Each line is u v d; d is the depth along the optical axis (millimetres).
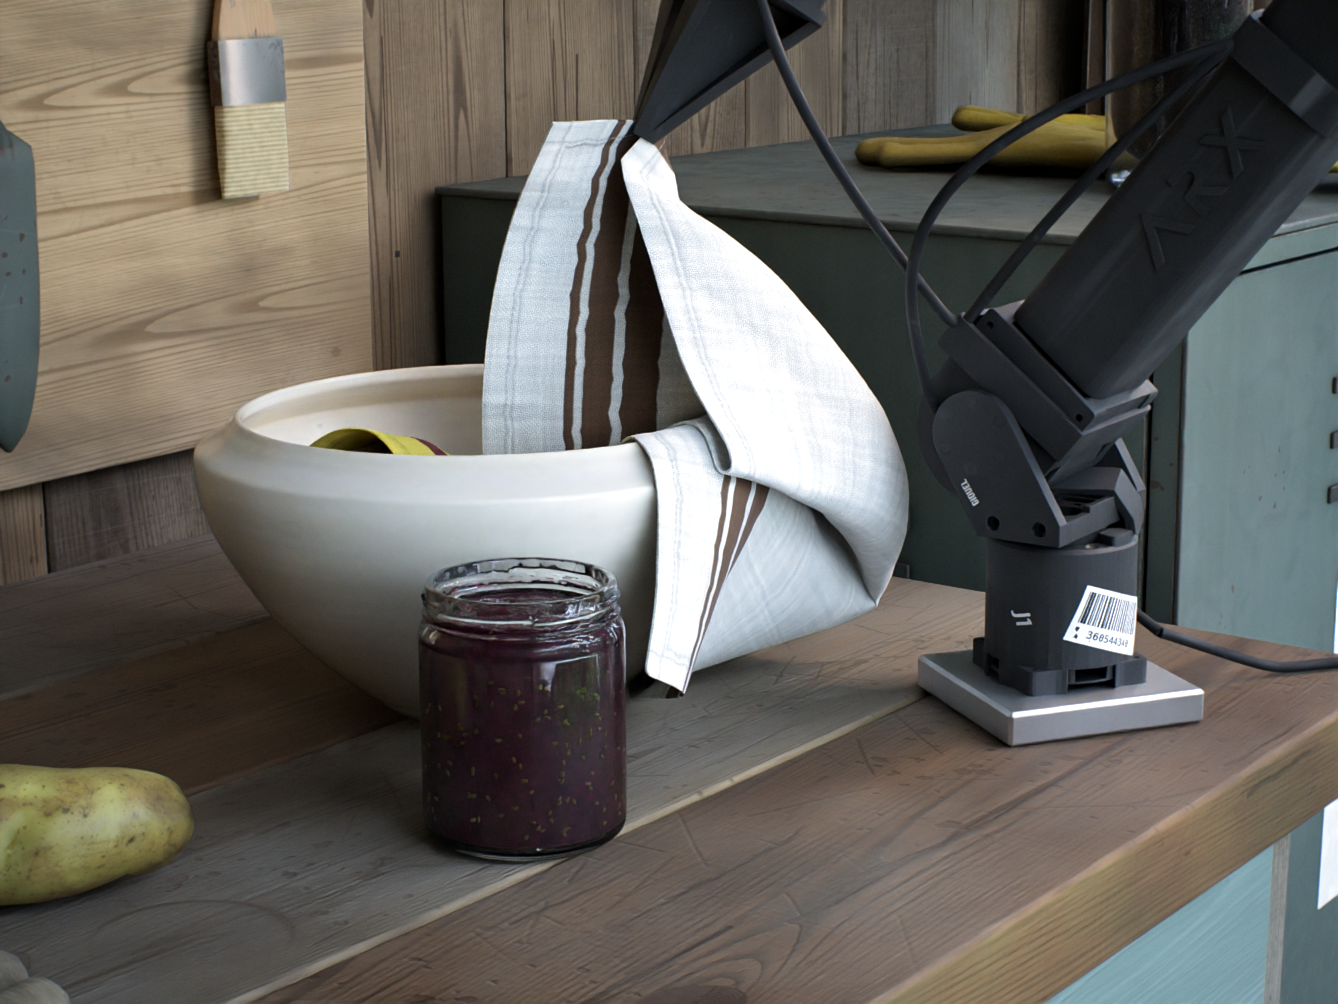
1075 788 929
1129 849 871
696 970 770
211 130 1283
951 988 781
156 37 1246
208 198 1288
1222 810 930
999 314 974
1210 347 1194
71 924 807
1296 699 1031
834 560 1058
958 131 1798
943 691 1029
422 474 926
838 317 1290
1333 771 1016
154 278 1266
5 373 1147
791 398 992
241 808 915
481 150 1481
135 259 1254
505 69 1492
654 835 886
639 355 1014
